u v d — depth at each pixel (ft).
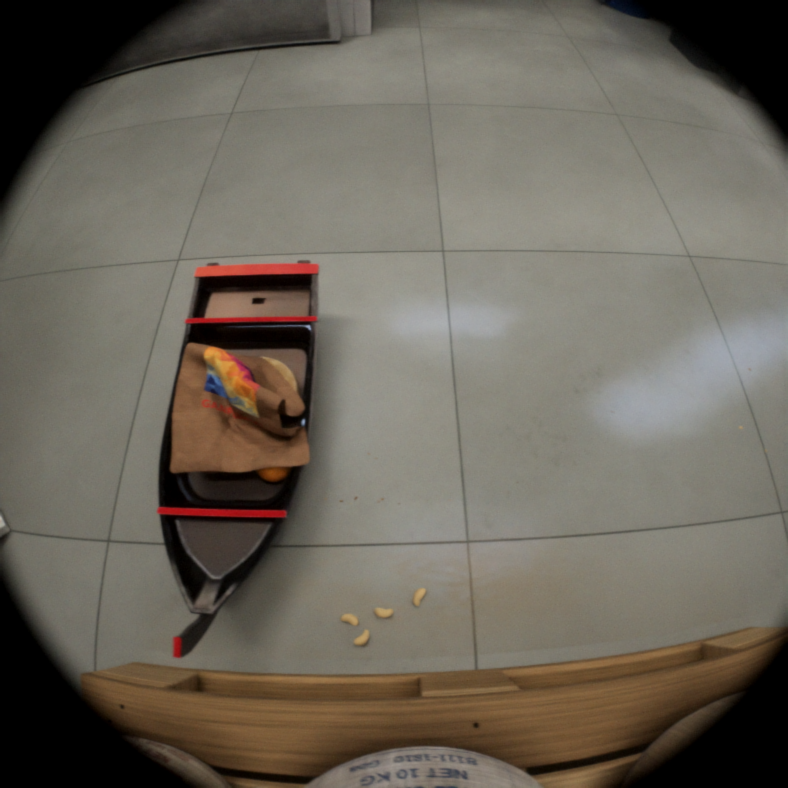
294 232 2.888
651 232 2.970
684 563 1.967
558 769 1.571
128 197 3.082
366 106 3.610
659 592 1.908
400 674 1.736
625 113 3.712
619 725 1.309
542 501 2.106
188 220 2.948
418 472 2.163
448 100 3.676
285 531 2.023
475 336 2.532
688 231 2.997
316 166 3.212
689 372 2.450
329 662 1.774
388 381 2.390
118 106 3.770
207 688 1.653
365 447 2.217
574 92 3.840
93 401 2.303
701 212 3.107
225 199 3.044
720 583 1.917
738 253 2.923
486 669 1.755
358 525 2.043
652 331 2.575
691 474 2.171
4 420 2.232
